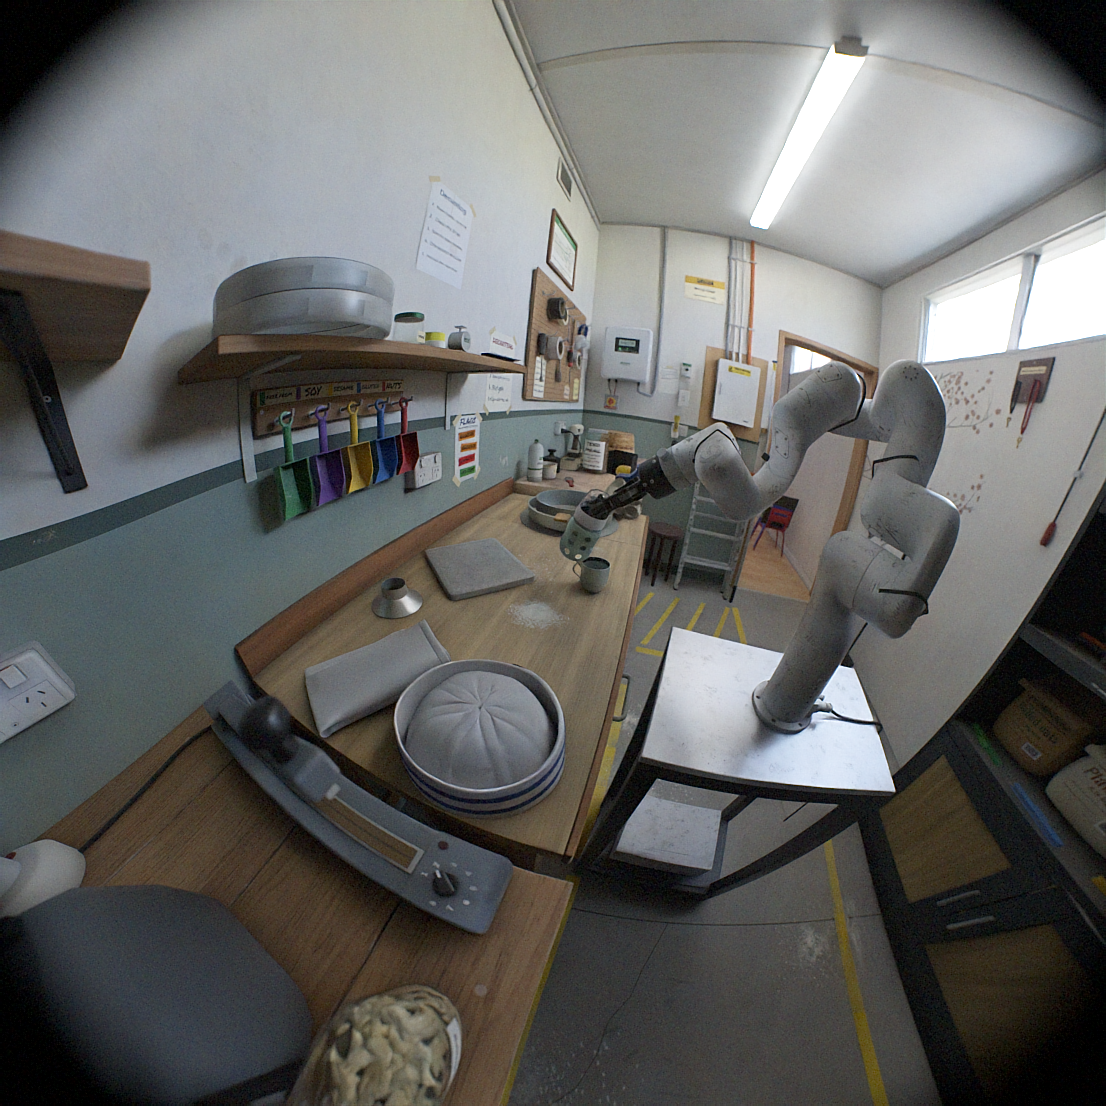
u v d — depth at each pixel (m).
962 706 0.477
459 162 0.451
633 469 1.695
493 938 0.160
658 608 2.281
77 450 0.107
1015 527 0.532
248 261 0.214
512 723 0.340
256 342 0.195
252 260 0.219
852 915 0.418
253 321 0.177
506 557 0.863
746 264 1.565
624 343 1.997
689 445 0.515
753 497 0.461
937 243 0.570
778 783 0.327
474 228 0.652
